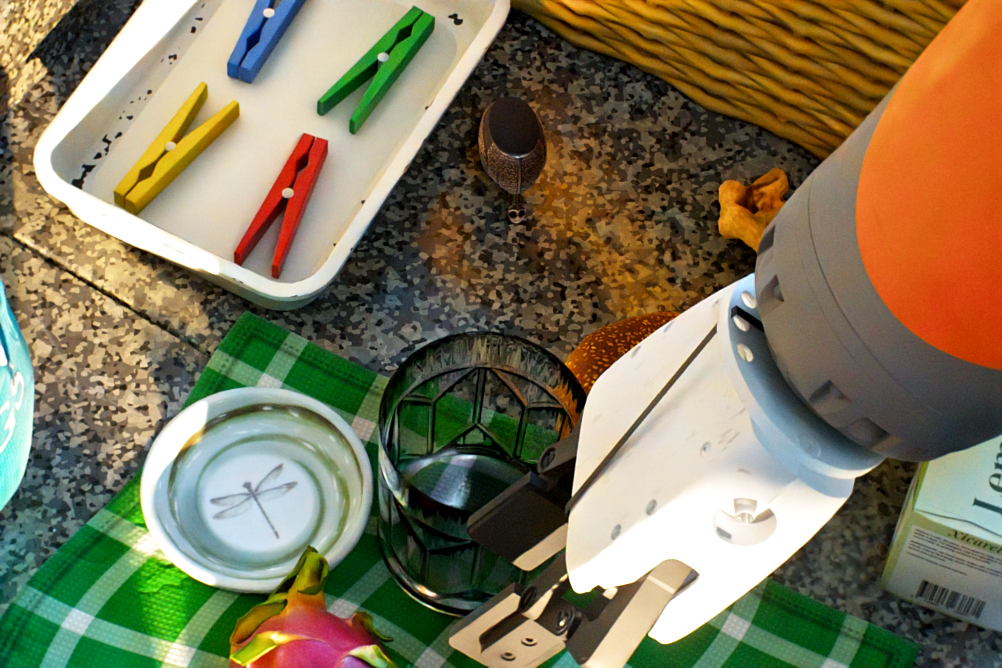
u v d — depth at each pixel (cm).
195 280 121.5
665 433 90.4
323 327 120.6
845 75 120.2
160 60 126.8
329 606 113.4
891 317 81.4
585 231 124.2
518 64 129.0
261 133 125.5
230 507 114.5
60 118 121.4
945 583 112.7
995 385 81.5
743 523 88.6
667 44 126.2
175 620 112.6
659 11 124.0
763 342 88.8
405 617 113.3
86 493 115.5
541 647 96.3
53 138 120.8
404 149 121.7
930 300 80.1
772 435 87.1
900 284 80.7
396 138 125.8
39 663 111.2
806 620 114.4
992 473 110.6
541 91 128.3
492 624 96.8
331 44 128.4
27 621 112.1
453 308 121.6
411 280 122.2
